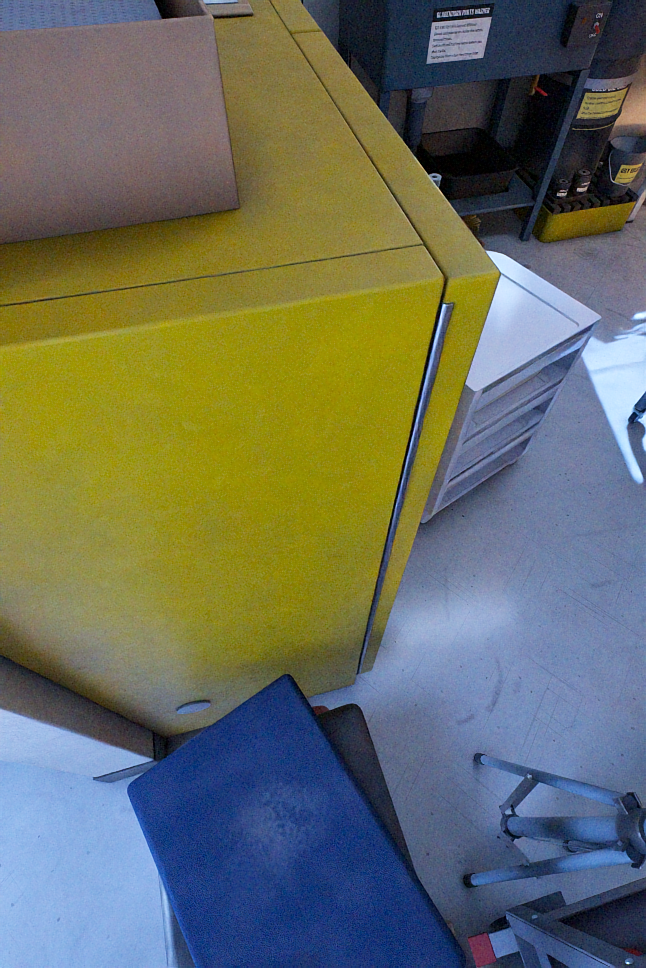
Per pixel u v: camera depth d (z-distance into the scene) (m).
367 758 0.763
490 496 1.547
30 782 1.124
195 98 0.286
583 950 0.639
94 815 1.090
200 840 0.683
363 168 0.374
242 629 0.704
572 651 1.289
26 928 0.991
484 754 1.116
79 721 0.747
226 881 0.660
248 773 0.726
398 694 1.228
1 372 0.276
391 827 0.716
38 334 0.270
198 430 0.353
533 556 1.436
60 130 0.279
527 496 1.548
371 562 0.628
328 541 0.549
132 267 0.304
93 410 0.314
